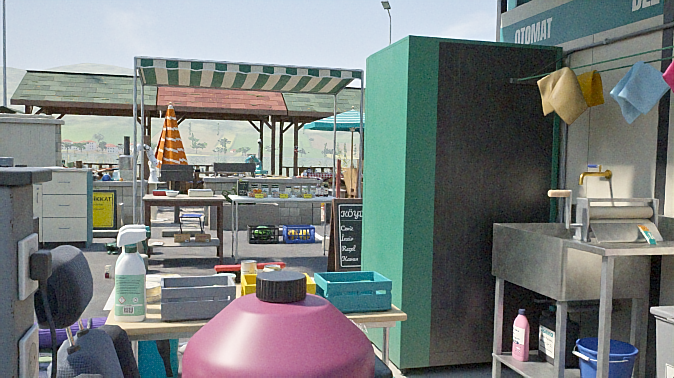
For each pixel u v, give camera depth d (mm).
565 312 2570
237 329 566
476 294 3271
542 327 3024
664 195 2648
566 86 2701
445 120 3163
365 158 3785
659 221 2609
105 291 5058
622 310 2893
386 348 1896
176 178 9876
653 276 2705
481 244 3261
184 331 1691
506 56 3230
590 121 3128
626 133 2874
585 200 2455
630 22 2851
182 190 15841
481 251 3263
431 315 3211
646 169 2749
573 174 3260
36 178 818
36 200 7096
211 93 14125
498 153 3253
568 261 2530
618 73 2930
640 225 2506
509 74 3241
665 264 2638
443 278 3215
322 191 7063
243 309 585
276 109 13854
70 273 1219
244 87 7054
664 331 2138
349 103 14782
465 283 3250
